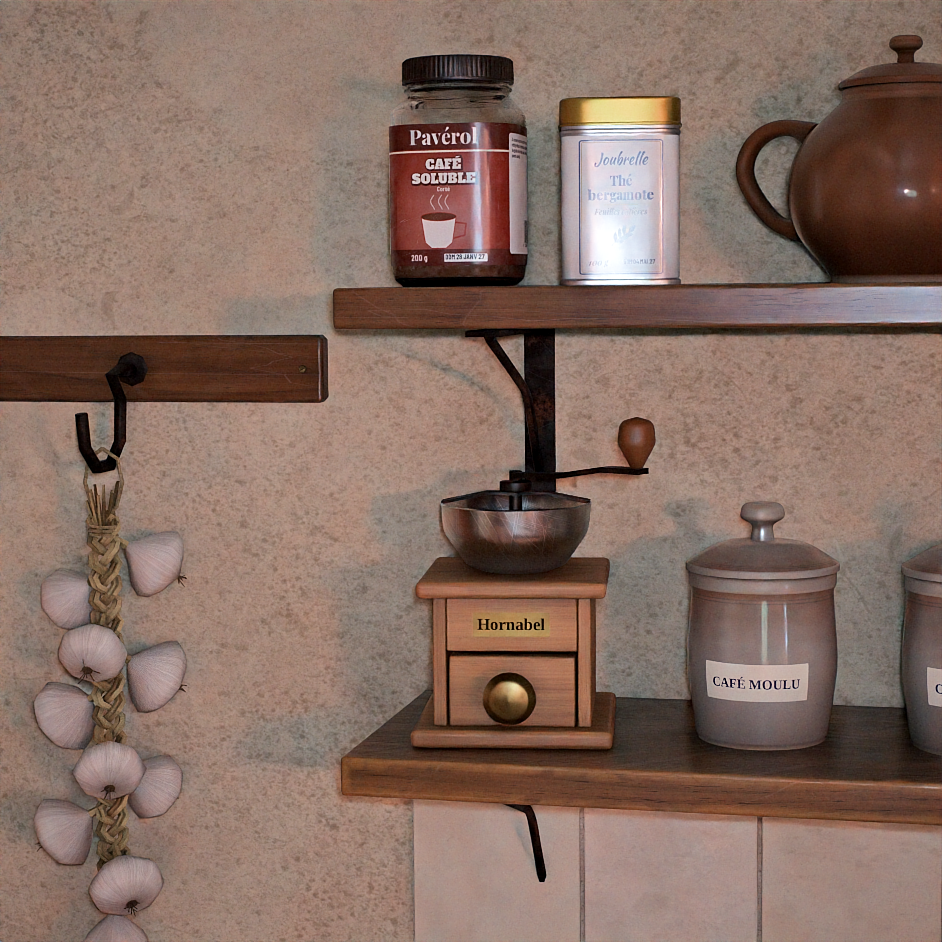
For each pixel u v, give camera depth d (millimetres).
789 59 1398
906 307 1181
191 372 1500
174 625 1545
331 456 1503
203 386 1499
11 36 1528
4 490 1567
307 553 1515
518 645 1311
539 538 1310
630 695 1468
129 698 1560
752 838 1447
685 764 1260
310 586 1517
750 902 1452
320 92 1477
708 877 1458
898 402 1404
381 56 1464
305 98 1480
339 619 1514
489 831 1492
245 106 1491
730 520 1439
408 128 1306
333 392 1497
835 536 1423
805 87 1397
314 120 1480
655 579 1456
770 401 1424
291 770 1535
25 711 1581
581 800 1256
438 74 1304
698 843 1457
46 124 1529
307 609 1519
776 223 1332
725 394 1431
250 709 1538
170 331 1522
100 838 1487
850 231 1242
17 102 1532
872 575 1420
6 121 1536
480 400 1472
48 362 1526
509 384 1466
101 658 1421
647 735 1341
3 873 1600
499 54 1444
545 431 1456
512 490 1343
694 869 1460
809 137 1277
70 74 1520
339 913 1537
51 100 1526
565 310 1228
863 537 1419
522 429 1467
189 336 1501
